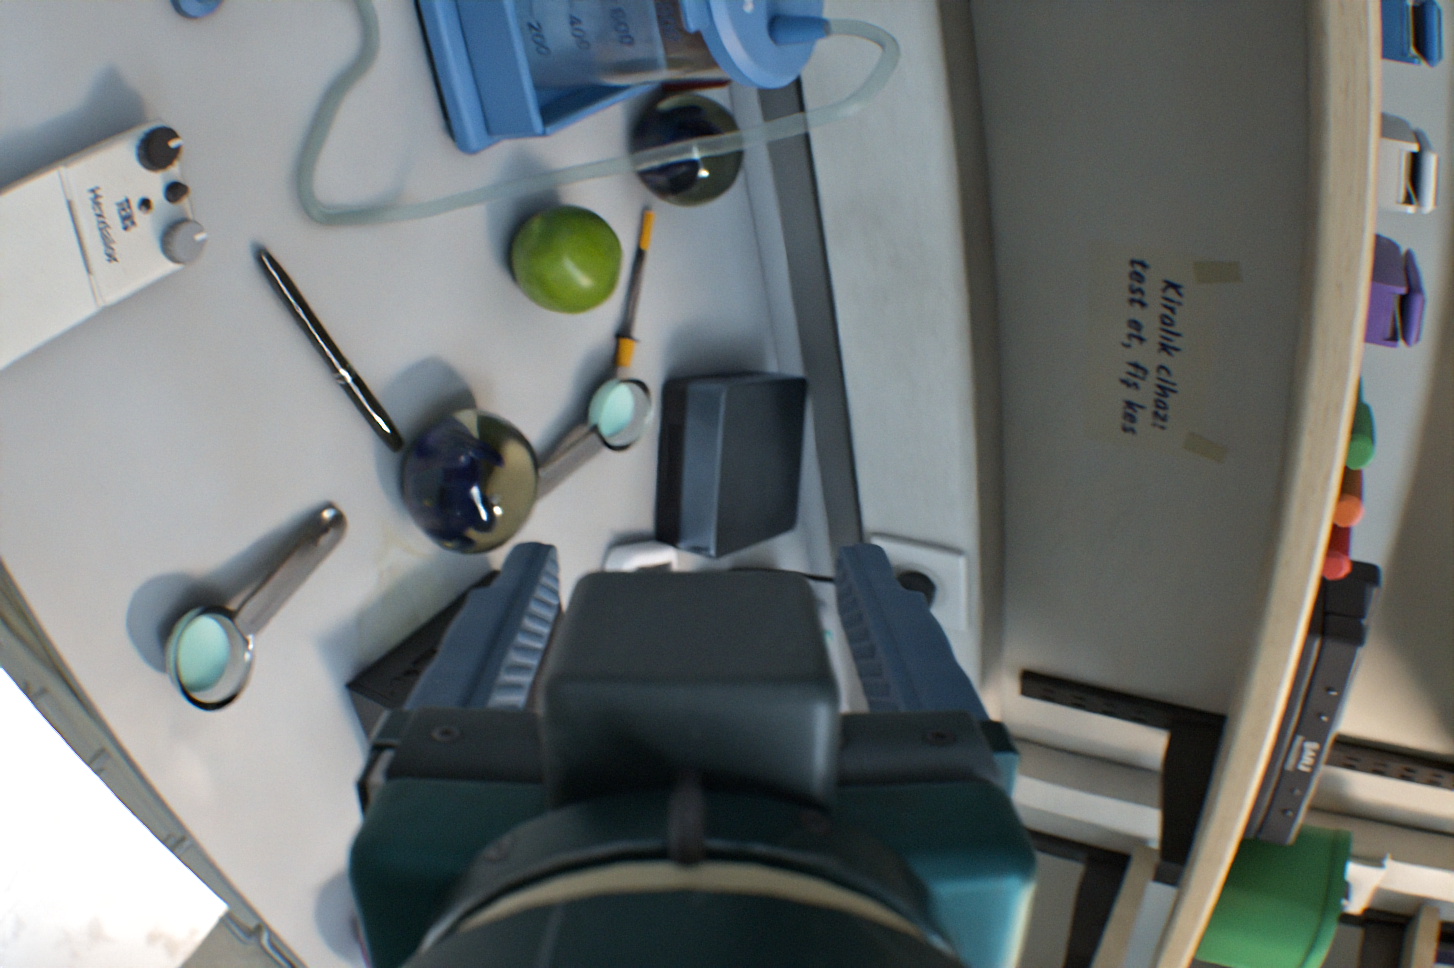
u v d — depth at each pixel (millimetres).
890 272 691
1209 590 768
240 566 447
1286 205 560
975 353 697
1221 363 654
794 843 91
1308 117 468
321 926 518
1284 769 583
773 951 70
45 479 347
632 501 720
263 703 470
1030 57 602
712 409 702
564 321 623
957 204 632
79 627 371
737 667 104
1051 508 813
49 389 342
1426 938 751
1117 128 599
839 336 751
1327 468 391
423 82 484
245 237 415
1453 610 634
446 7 457
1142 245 639
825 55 614
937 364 715
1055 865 1090
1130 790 904
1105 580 824
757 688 101
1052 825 1050
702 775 102
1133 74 569
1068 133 621
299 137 427
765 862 89
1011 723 990
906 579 825
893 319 713
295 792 494
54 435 348
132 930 450
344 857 530
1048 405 759
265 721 472
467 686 166
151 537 400
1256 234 584
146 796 765
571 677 101
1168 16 531
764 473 765
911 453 776
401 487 532
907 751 129
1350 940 893
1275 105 525
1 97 289
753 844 89
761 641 110
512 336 586
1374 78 287
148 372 385
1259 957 623
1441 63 436
